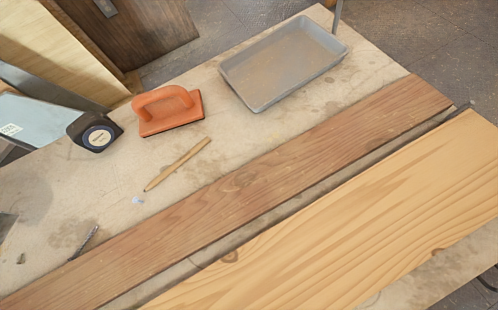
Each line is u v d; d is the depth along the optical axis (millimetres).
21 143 839
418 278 287
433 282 283
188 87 502
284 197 342
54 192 443
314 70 458
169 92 404
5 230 321
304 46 491
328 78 446
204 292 306
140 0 1540
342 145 361
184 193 394
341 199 326
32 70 1337
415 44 1511
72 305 329
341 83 435
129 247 350
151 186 404
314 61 468
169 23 1741
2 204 453
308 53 480
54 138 1535
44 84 1349
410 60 1464
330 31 500
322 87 439
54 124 1456
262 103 410
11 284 379
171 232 349
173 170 413
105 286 332
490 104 1249
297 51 488
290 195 341
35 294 345
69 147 487
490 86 1294
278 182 353
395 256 285
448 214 295
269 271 303
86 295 331
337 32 495
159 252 339
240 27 1905
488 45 1410
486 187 301
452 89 1326
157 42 1811
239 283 303
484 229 298
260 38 485
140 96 405
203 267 337
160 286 336
